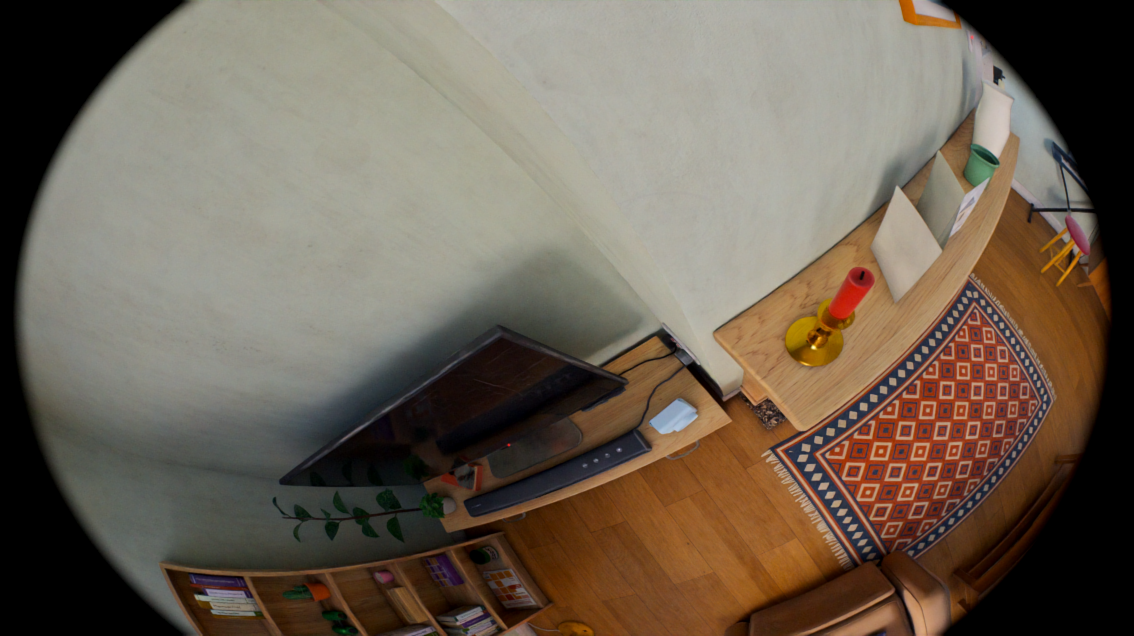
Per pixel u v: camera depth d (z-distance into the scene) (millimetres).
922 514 538
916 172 299
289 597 386
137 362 273
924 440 714
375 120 269
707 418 860
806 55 95
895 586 282
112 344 209
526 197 457
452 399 535
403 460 724
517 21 64
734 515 1000
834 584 519
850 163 207
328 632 375
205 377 410
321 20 120
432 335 631
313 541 800
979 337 688
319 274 404
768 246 271
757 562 831
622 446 878
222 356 405
